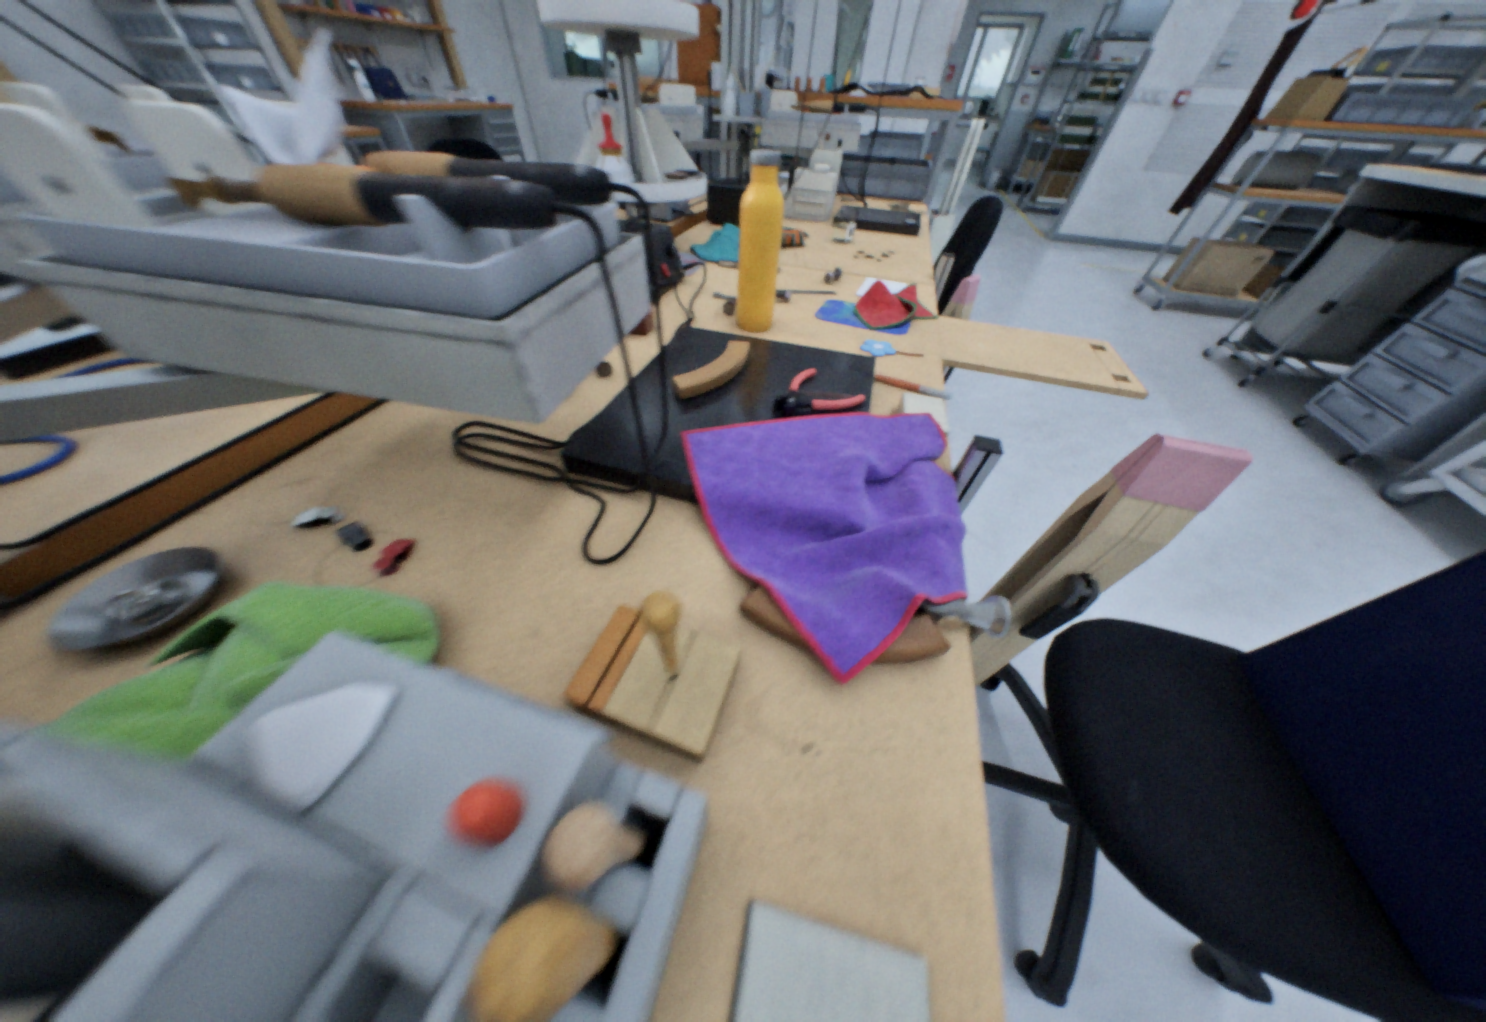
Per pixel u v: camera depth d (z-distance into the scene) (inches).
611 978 7.34
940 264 40.94
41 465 17.49
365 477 18.10
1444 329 63.96
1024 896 31.42
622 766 7.93
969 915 9.06
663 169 42.15
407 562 15.04
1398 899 17.32
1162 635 26.51
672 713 10.76
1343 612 21.44
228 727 6.41
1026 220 219.97
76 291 10.88
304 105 10.34
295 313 9.87
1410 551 58.63
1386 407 68.09
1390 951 16.79
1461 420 62.90
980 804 10.51
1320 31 132.85
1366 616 20.54
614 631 12.31
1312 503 65.21
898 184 72.85
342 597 11.31
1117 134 160.67
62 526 15.32
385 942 4.88
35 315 16.61
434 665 12.45
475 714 6.67
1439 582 18.58
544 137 222.95
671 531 16.58
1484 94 99.84
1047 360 33.54
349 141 132.91
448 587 14.37
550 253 10.89
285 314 9.96
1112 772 21.23
